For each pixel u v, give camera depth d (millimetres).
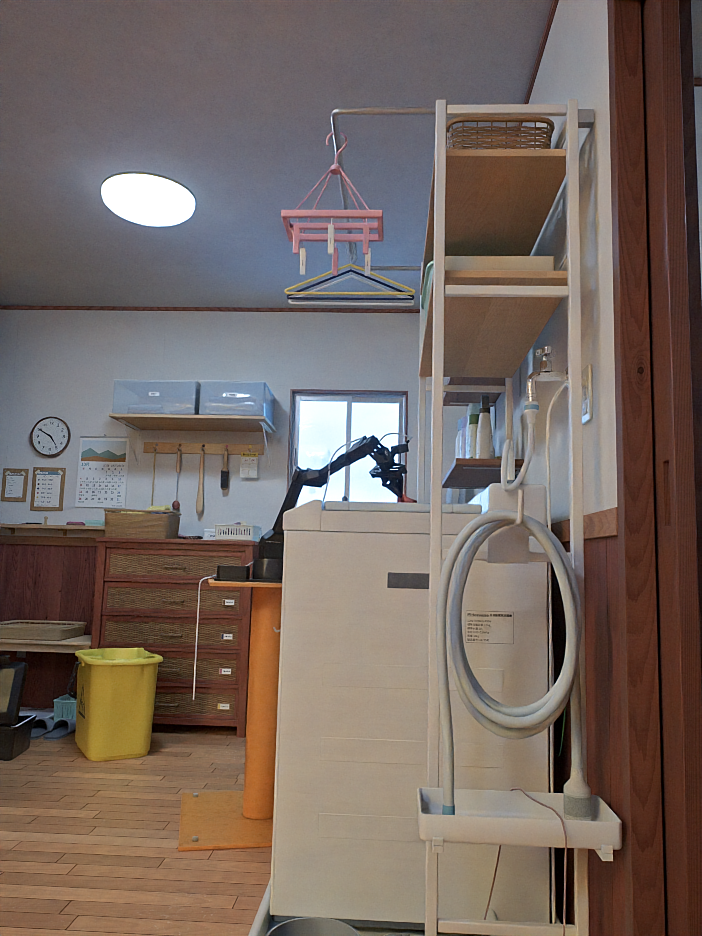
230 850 2265
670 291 1249
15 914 1825
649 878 1201
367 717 1643
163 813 2577
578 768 1347
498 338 1949
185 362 4480
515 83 2352
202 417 4012
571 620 1294
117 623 3840
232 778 3014
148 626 3830
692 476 1207
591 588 1507
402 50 2215
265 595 2600
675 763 1180
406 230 3405
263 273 3959
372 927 1632
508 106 1568
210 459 4393
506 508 1688
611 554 1373
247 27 2137
